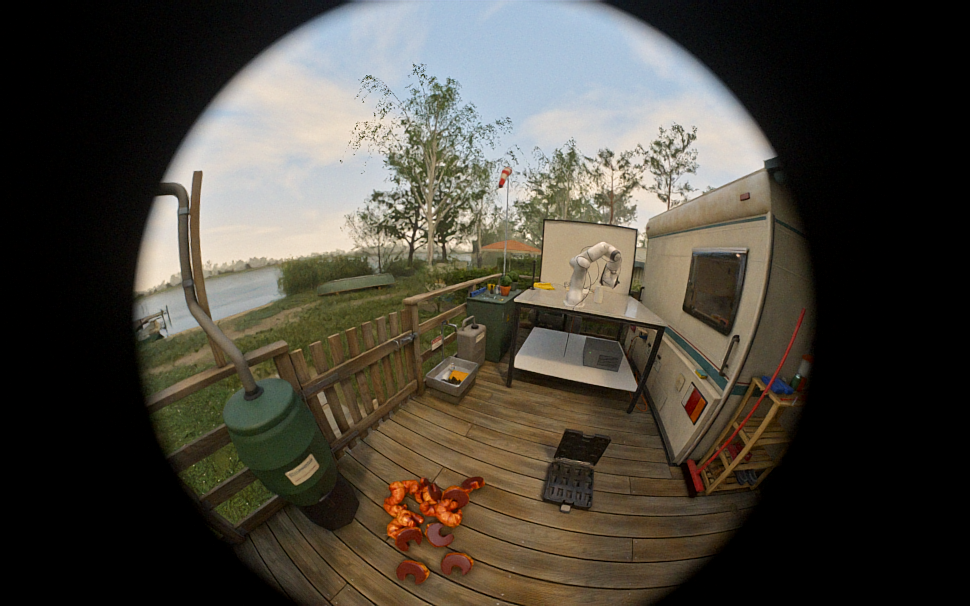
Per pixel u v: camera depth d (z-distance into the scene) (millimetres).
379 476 968
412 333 1575
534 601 332
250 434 347
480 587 420
